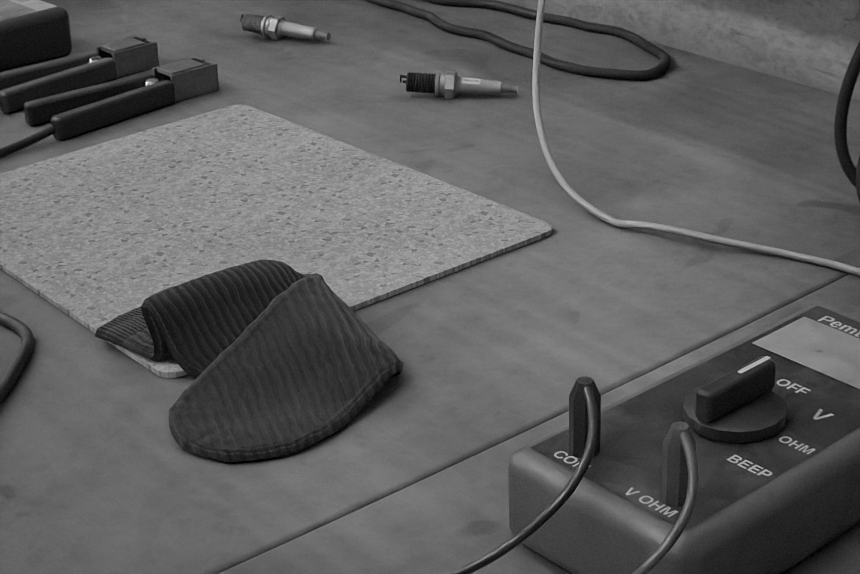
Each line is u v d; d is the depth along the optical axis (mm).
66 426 673
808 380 603
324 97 1063
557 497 533
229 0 1308
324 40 1187
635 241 829
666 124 992
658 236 834
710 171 917
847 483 560
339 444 654
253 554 584
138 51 1128
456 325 749
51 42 1160
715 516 523
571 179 912
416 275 793
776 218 851
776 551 542
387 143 977
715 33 1126
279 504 614
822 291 767
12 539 594
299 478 630
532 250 823
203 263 815
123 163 954
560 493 533
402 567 573
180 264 815
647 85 1064
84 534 597
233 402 678
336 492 620
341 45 1173
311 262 811
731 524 522
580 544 548
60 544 591
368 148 970
